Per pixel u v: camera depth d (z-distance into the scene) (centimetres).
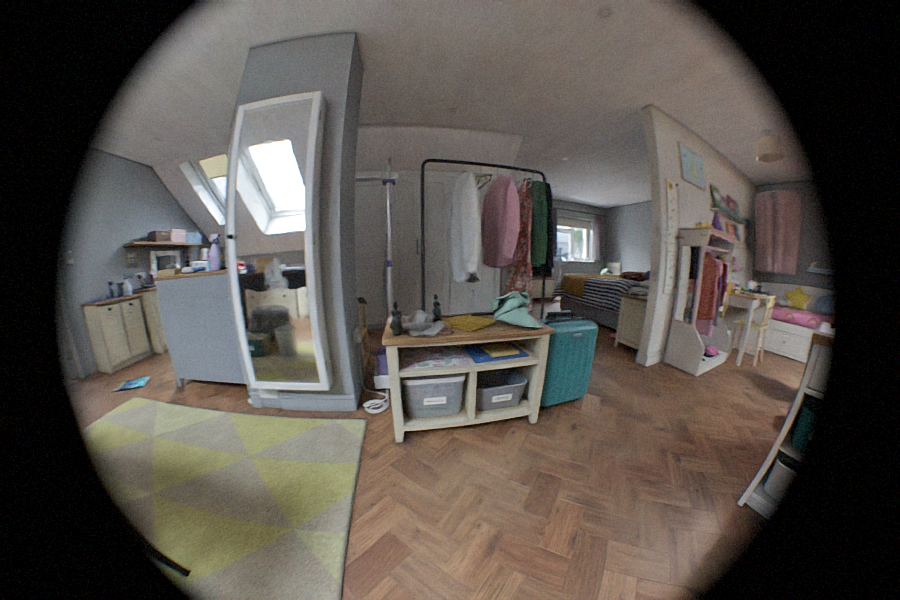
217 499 55.0
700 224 133.4
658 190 146.2
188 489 53.2
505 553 52.6
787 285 151.9
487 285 310.0
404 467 92.0
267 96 90.6
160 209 185.5
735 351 162.6
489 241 177.2
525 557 50.3
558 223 520.8
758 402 85.3
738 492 43.1
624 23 66.4
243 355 115.6
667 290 160.7
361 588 40.2
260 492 65.3
